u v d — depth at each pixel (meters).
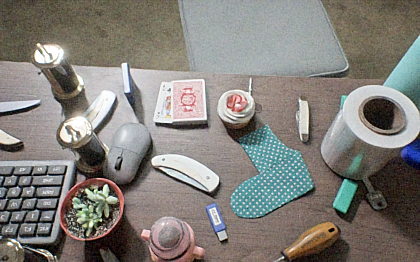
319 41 1.093
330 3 1.810
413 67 0.506
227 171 0.610
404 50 1.660
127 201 0.588
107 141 0.641
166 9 1.811
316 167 0.611
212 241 0.556
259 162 0.614
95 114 0.654
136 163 0.594
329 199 0.585
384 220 0.568
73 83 0.664
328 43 1.093
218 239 0.557
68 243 0.559
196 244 0.533
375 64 1.626
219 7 1.167
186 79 0.703
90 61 1.662
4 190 0.579
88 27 1.760
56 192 0.575
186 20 1.165
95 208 0.539
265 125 0.649
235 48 1.100
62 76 0.633
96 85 0.699
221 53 1.088
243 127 0.650
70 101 0.682
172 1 1.837
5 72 0.716
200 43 1.107
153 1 1.839
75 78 0.667
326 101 0.673
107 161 0.590
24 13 1.806
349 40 1.695
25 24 1.772
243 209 0.576
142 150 0.601
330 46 1.088
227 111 0.616
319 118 0.656
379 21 1.746
